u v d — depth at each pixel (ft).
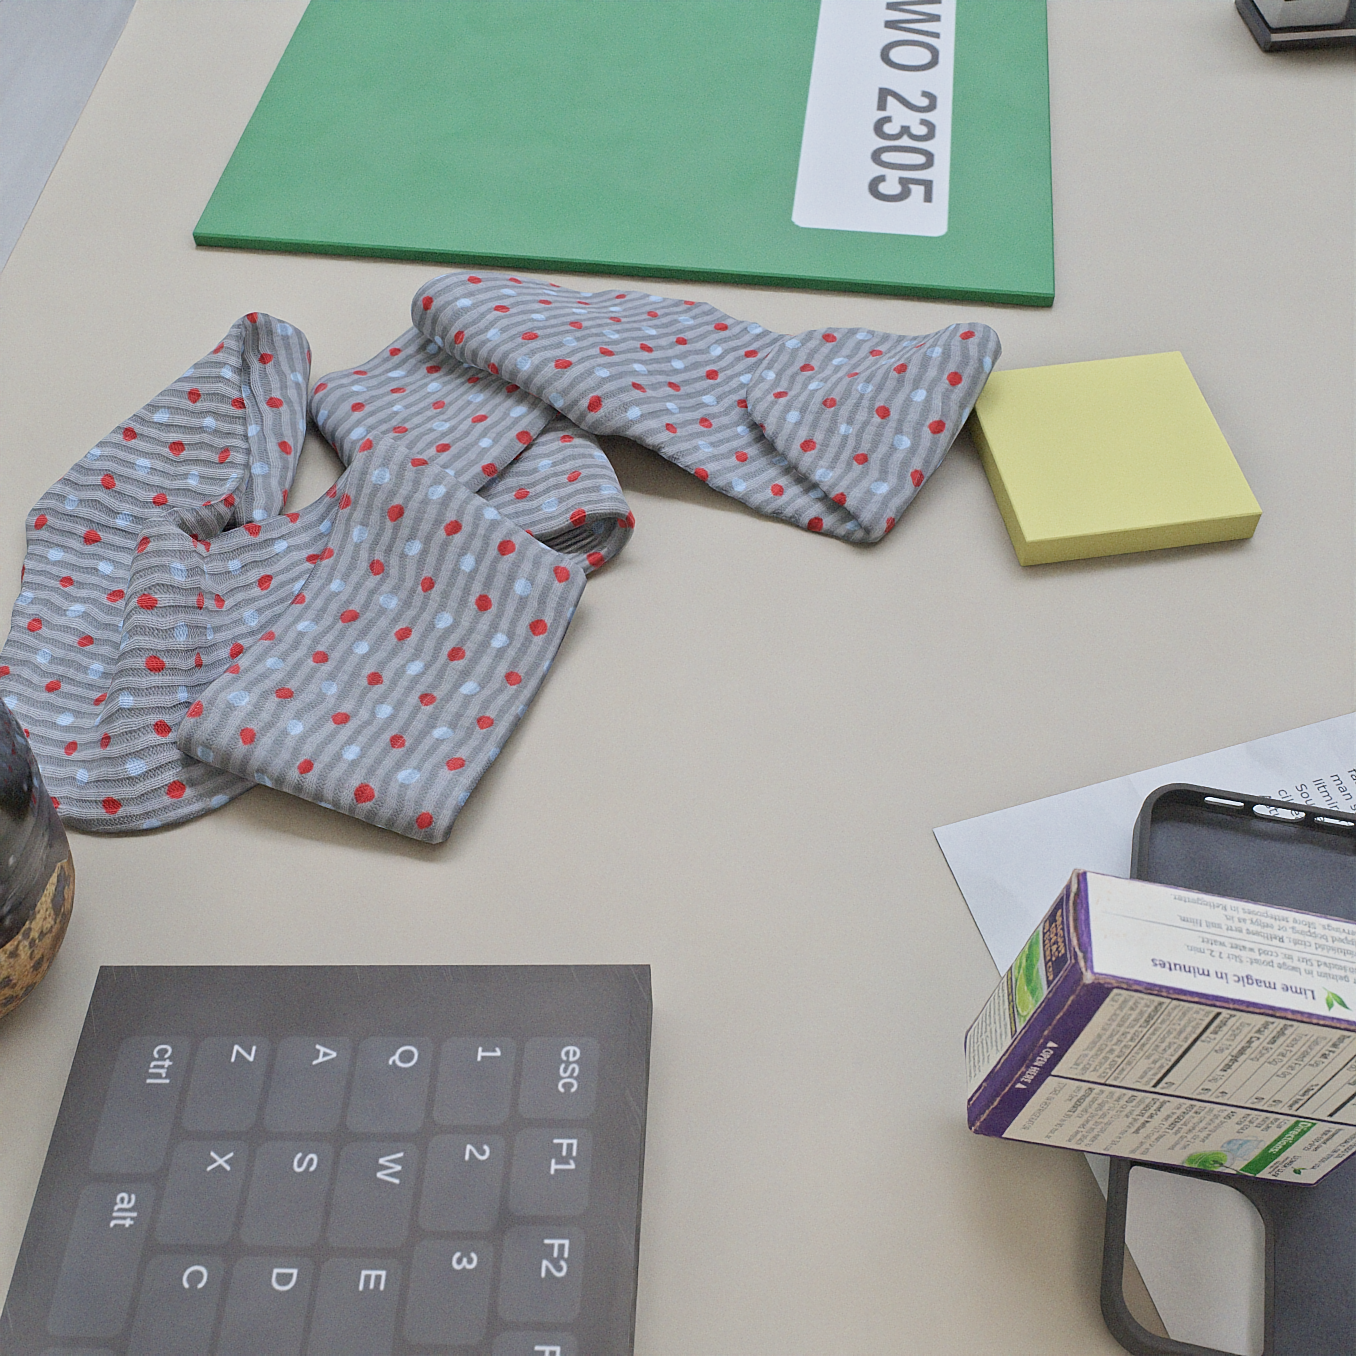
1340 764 1.458
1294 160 2.025
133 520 1.625
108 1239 1.162
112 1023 1.270
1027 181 1.972
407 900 1.388
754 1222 1.213
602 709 1.510
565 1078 1.206
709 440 1.693
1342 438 1.719
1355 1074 1.059
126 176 2.038
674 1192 1.228
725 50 2.160
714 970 1.343
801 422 1.679
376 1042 1.239
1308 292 1.867
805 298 1.871
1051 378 1.725
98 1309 1.131
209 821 1.440
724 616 1.578
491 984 1.261
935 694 1.516
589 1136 1.177
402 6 2.241
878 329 1.836
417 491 1.566
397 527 1.561
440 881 1.399
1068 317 1.845
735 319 1.834
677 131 2.046
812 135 2.037
